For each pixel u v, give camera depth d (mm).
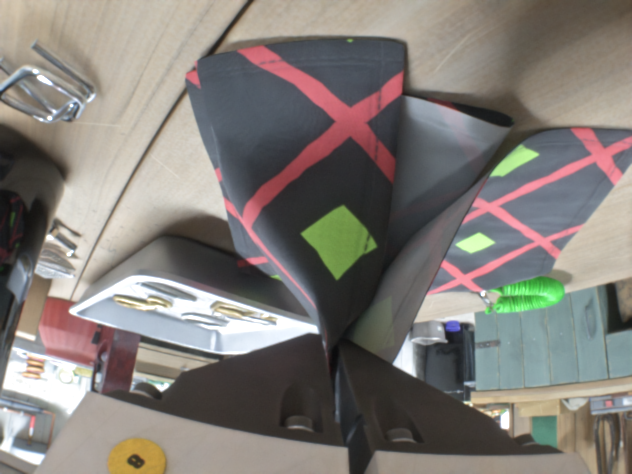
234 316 341
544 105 103
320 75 101
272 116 115
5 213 121
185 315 401
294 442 52
